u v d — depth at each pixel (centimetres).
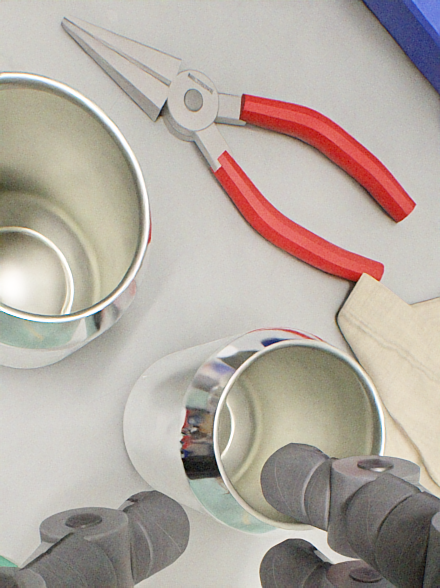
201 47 25.8
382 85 28.1
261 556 31.6
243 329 28.8
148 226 15.9
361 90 27.9
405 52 27.8
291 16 26.4
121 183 18.9
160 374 23.5
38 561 11.0
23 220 25.3
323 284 29.3
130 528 13.1
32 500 28.0
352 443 21.7
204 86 25.2
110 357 27.5
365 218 29.2
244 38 26.1
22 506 27.9
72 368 27.2
